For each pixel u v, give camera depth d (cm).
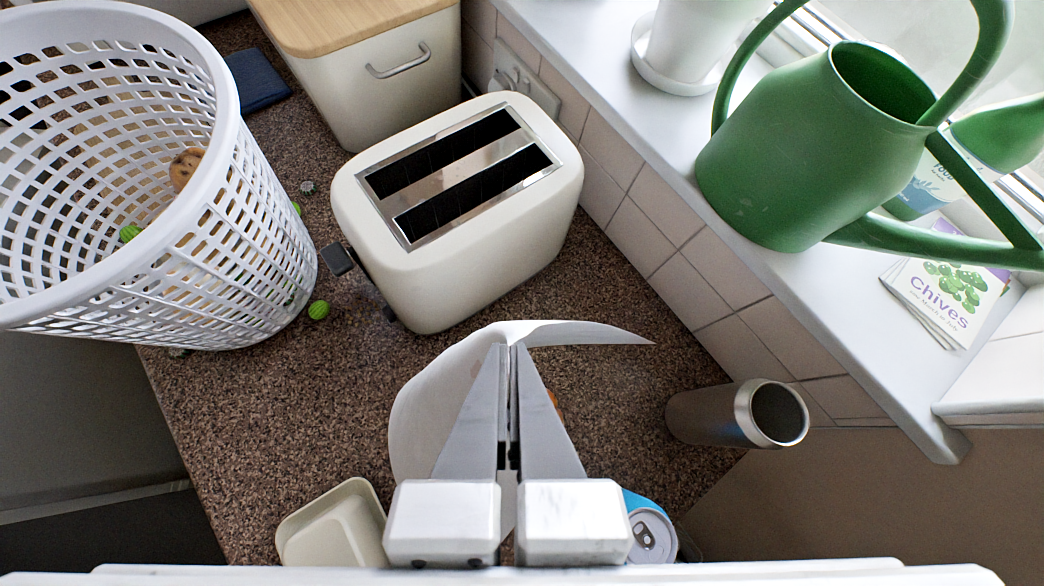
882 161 24.4
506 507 15.6
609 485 6.5
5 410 69.4
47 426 76.6
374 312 50.5
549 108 49.8
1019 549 31.1
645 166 42.6
